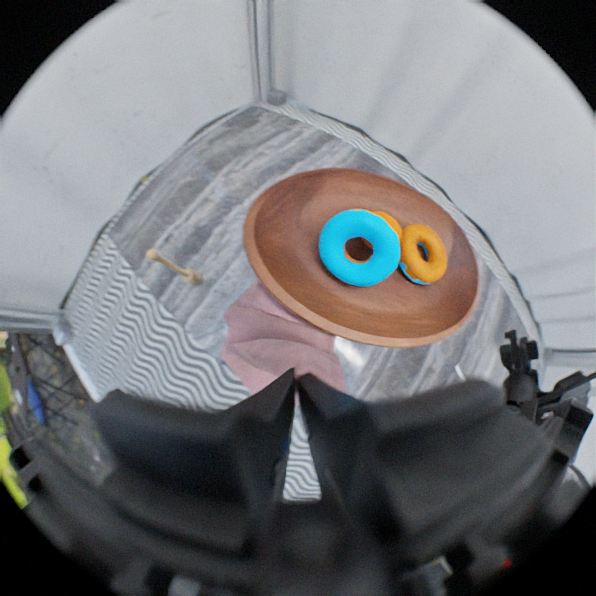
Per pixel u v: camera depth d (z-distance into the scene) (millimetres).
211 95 246
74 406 861
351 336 209
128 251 253
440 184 318
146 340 239
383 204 274
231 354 227
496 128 124
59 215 145
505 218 244
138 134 188
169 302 248
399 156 1438
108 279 245
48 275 164
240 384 242
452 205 317
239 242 267
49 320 168
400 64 136
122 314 240
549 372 262
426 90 155
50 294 187
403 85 171
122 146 184
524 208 187
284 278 227
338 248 217
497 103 85
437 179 311
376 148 321
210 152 291
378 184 254
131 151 208
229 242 266
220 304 253
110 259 250
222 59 171
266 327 241
